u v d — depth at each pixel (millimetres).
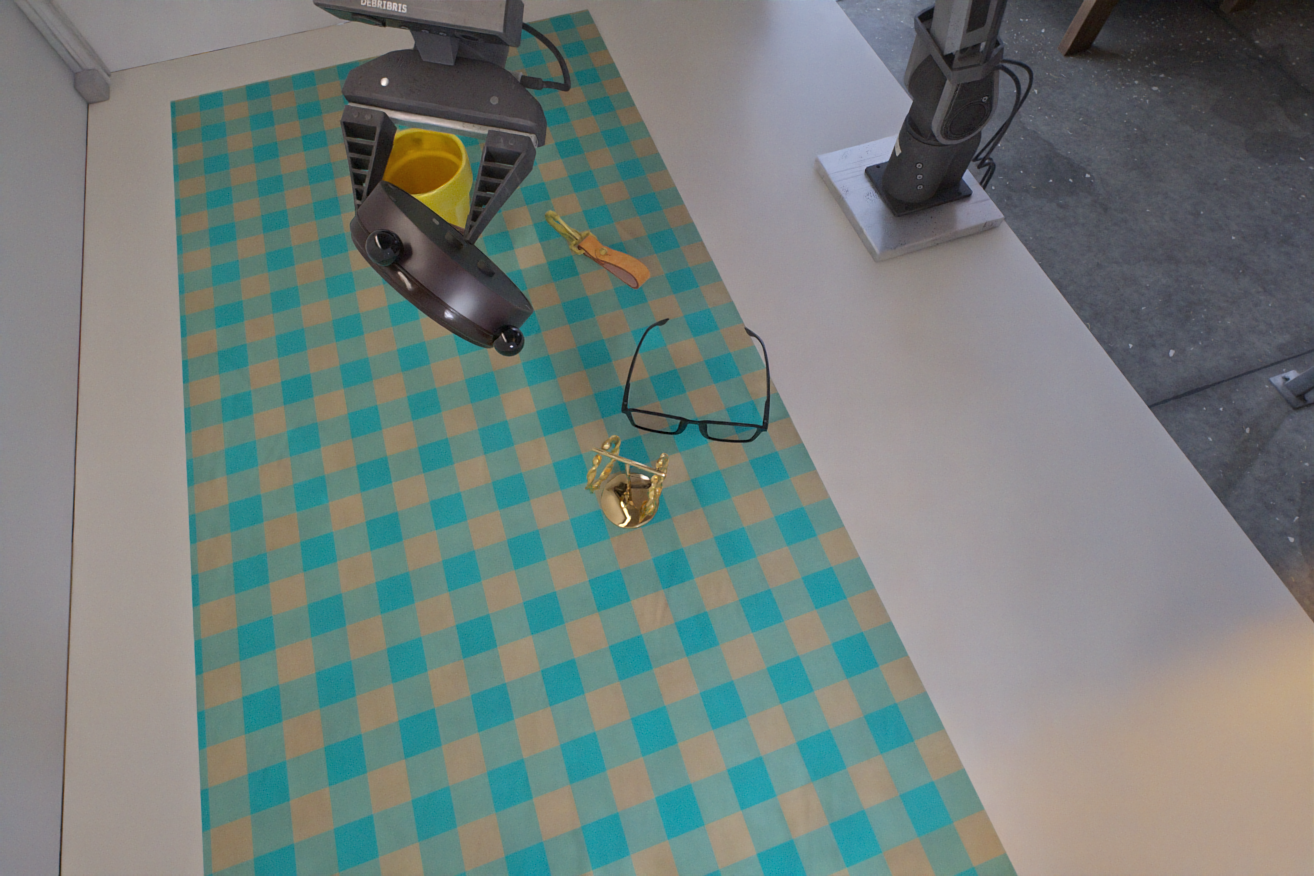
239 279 767
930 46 639
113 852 520
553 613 596
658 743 548
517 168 464
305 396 698
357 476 657
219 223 805
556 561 616
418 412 687
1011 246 775
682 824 522
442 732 554
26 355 649
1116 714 553
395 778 539
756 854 512
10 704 518
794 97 892
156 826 528
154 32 909
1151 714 553
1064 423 673
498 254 778
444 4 403
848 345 718
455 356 717
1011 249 773
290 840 521
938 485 645
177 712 565
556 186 825
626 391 654
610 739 550
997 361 706
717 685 567
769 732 550
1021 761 539
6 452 589
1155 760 538
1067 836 515
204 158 854
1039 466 653
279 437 677
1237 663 569
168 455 671
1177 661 571
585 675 572
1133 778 532
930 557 614
